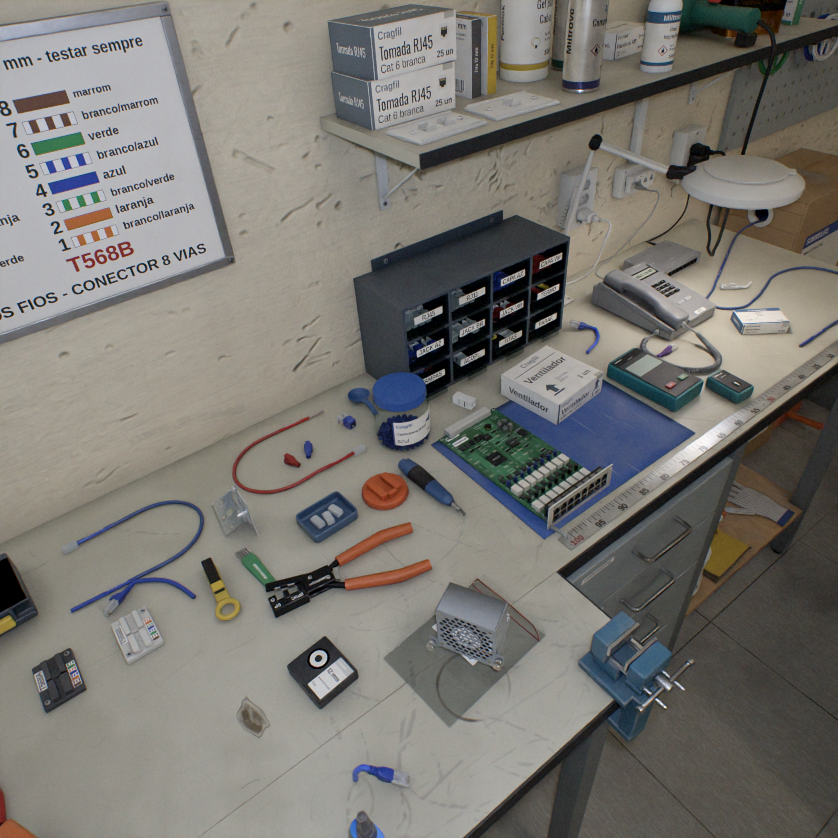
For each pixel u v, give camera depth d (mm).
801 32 1227
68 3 732
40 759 745
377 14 897
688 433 1100
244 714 772
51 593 922
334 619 864
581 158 1370
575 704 759
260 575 917
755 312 1333
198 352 1047
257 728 758
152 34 785
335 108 985
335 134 958
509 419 1148
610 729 1597
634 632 750
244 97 897
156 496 1059
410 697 777
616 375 1211
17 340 873
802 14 1569
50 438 968
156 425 1066
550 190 1361
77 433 990
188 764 732
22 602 865
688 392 1141
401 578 893
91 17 739
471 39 947
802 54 1654
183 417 1090
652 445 1082
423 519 989
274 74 906
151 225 894
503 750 724
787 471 2222
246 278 1034
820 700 1623
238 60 869
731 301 1417
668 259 1521
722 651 1736
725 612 1825
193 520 1014
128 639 841
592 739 911
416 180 1141
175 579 929
